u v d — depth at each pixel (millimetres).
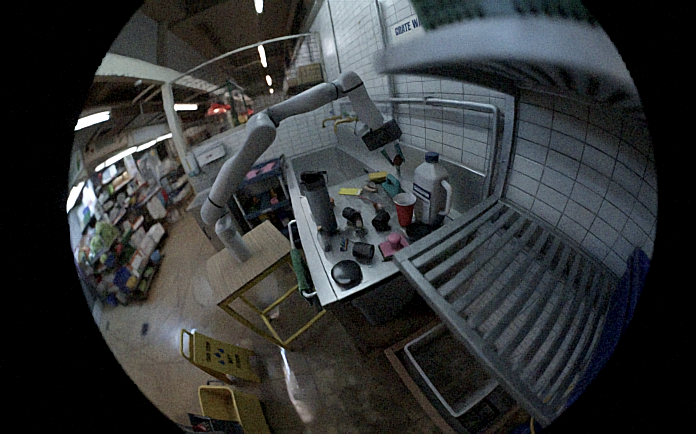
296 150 1752
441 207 605
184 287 1339
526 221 386
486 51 76
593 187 185
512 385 99
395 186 776
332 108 1712
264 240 842
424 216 636
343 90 513
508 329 515
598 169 162
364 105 527
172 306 1070
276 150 1661
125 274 867
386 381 710
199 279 1470
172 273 1509
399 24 527
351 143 1544
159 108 2176
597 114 123
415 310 1073
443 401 407
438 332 816
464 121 523
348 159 1555
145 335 563
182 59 1052
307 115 1641
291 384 695
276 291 1379
